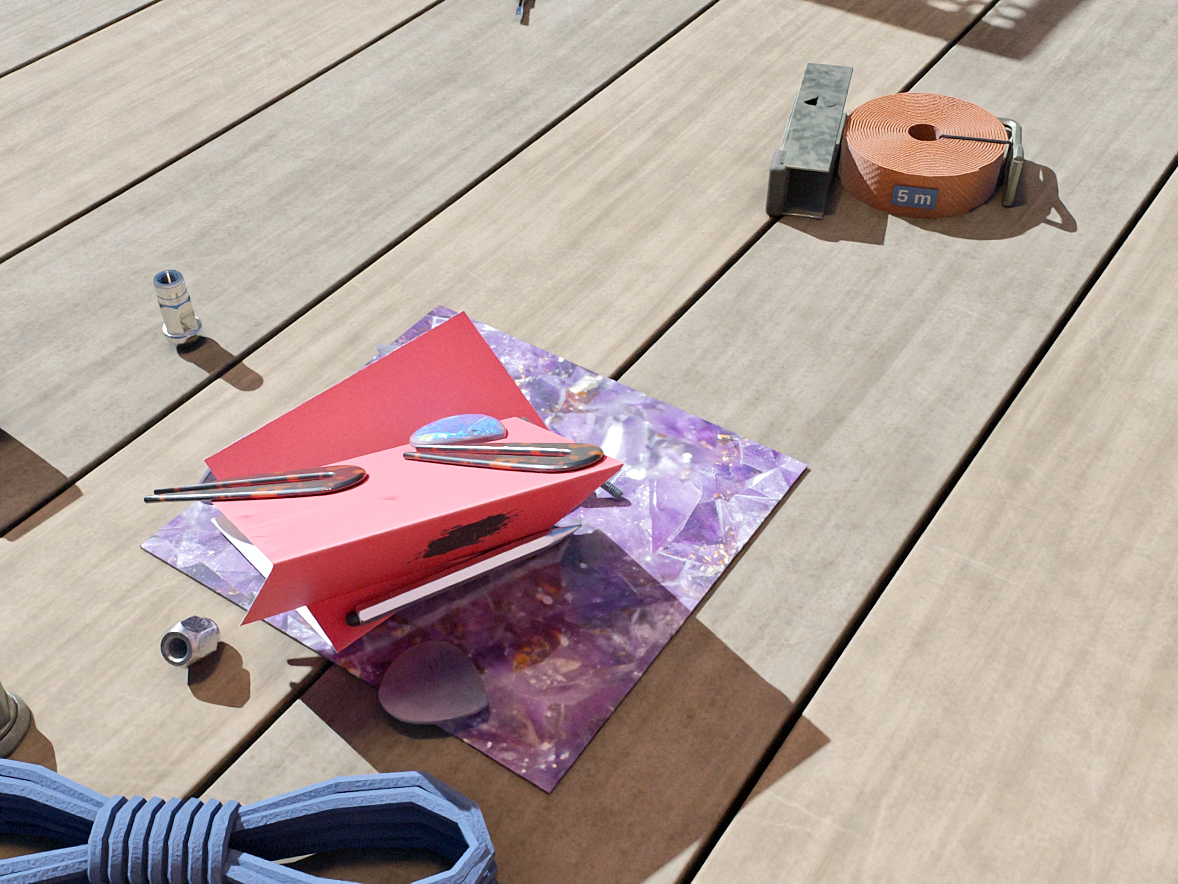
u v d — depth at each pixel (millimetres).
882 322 865
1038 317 865
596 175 998
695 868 601
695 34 1158
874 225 944
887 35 1149
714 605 695
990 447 778
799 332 858
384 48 1148
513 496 600
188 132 1049
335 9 1201
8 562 725
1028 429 789
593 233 943
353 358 846
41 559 726
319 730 643
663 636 677
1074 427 790
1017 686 656
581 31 1166
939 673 662
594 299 887
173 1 1213
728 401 811
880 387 818
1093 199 962
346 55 1141
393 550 615
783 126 1045
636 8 1196
